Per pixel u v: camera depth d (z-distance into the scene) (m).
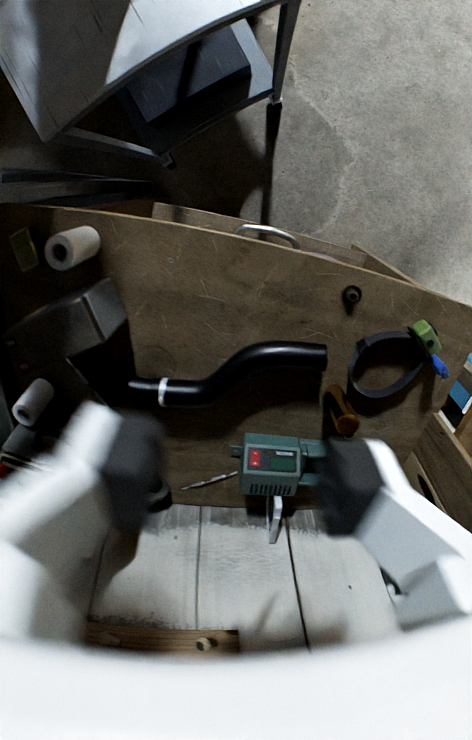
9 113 0.504
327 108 0.933
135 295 0.377
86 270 0.332
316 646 0.473
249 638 0.444
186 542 0.554
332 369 0.544
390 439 0.685
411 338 0.521
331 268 0.447
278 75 0.594
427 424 0.686
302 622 0.511
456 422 1.426
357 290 0.475
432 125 1.056
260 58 0.635
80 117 0.278
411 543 0.060
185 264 0.380
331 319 0.493
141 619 0.389
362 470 0.066
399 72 0.903
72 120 0.270
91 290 0.301
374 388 0.594
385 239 1.295
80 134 0.328
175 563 0.506
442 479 0.611
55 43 0.179
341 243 1.254
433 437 0.660
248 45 0.600
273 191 1.061
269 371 0.511
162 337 0.423
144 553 0.492
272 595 0.532
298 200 1.107
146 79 0.512
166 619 0.411
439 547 0.055
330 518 0.066
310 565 0.621
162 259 0.365
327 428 0.615
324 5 0.684
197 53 0.517
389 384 0.599
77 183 0.442
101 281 0.336
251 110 0.866
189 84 0.563
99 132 0.716
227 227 0.906
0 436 0.379
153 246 0.351
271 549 0.620
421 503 0.062
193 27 0.248
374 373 0.575
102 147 0.421
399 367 0.584
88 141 0.360
